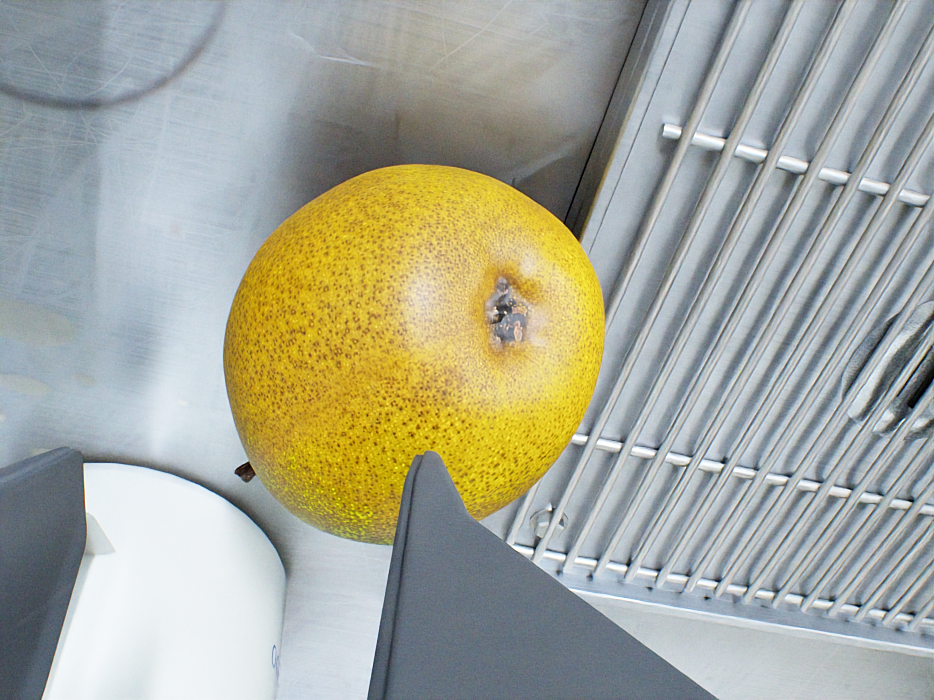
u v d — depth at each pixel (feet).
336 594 1.123
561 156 0.772
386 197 0.639
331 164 0.779
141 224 0.816
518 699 0.186
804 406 0.865
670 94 0.700
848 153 0.727
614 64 0.724
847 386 0.866
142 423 0.959
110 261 0.839
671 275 0.778
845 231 0.769
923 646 1.088
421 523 0.301
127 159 0.778
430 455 0.392
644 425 0.902
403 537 0.293
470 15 0.703
